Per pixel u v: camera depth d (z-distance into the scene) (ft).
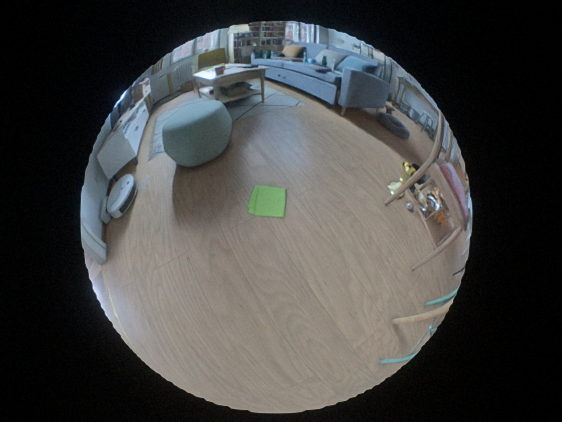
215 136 2.604
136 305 1.660
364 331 1.666
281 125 3.807
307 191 2.775
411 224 2.500
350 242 2.341
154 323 1.584
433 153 1.264
